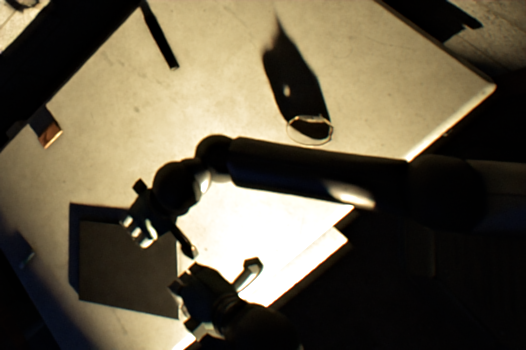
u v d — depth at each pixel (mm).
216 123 998
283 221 908
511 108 1427
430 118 835
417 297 1442
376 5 906
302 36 955
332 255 1560
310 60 940
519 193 518
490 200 546
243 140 707
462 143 1463
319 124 911
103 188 1084
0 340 1096
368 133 873
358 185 621
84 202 1098
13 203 1183
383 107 870
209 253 956
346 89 902
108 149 1097
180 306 758
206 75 1027
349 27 920
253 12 1007
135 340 989
